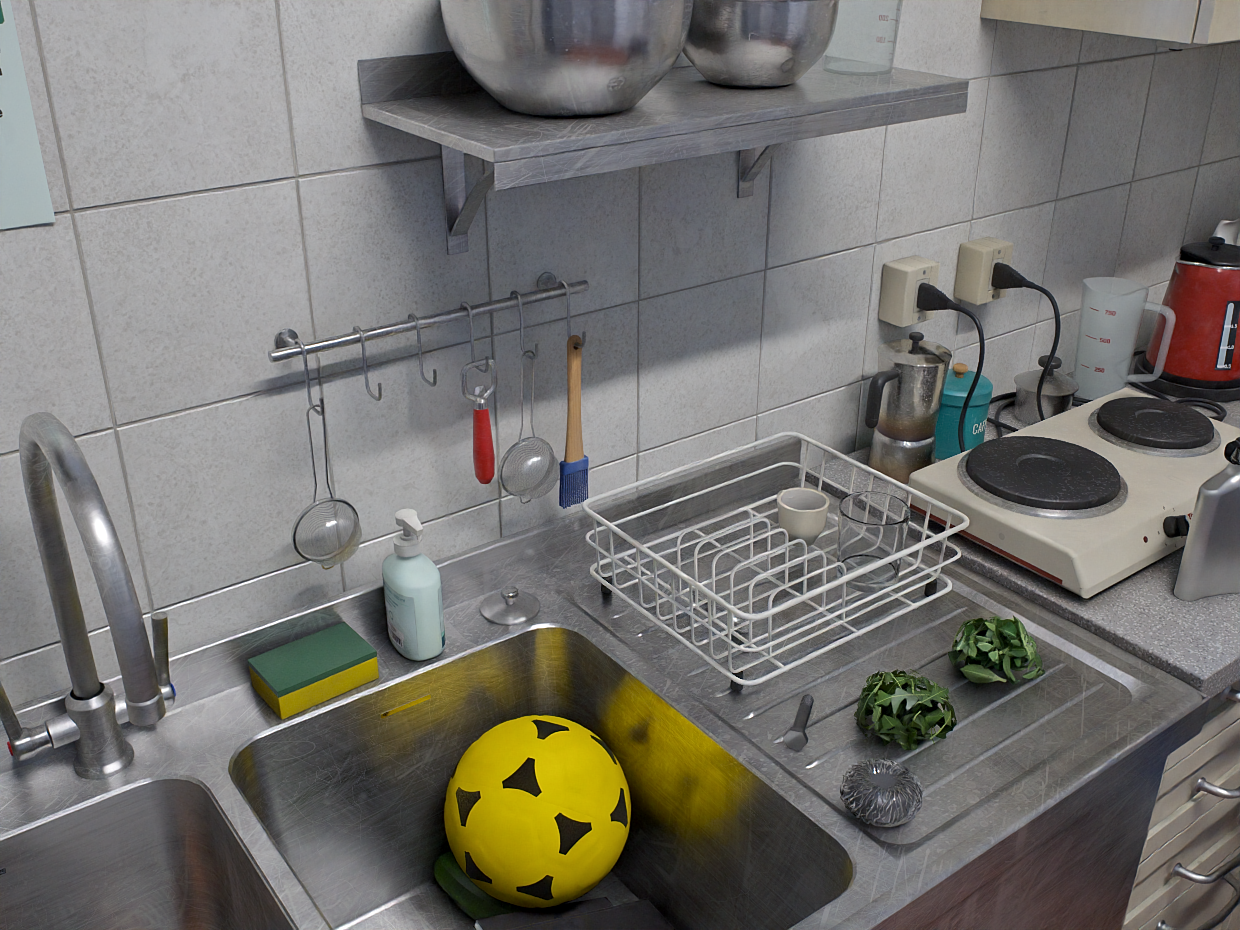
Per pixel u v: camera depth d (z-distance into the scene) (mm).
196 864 1172
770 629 1261
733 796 1179
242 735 1184
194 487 1174
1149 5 1410
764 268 1530
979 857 1049
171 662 1196
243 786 1177
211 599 1230
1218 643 1326
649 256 1410
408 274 1229
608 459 1488
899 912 995
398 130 1166
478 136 1003
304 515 1202
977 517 1472
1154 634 1341
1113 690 1262
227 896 1150
